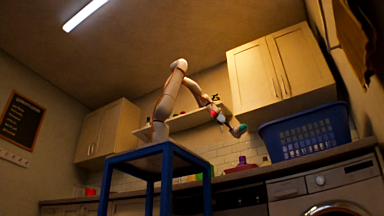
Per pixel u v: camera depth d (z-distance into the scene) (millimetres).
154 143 1004
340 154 1052
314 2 1559
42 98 2698
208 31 2315
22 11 1938
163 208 817
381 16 588
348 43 830
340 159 1113
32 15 1994
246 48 2136
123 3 2006
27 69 2589
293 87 1697
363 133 1367
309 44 1792
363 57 709
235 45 2472
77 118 3123
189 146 2347
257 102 1792
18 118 2315
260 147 1944
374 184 939
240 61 2105
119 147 2487
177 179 2212
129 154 1058
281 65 1840
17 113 2318
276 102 1708
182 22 2216
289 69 1792
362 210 885
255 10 2110
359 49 728
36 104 2580
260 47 2052
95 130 2784
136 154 1033
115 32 2274
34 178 2294
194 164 1115
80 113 3196
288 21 2205
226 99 2400
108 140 2553
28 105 2475
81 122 3167
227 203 1289
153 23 2212
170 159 932
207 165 1189
